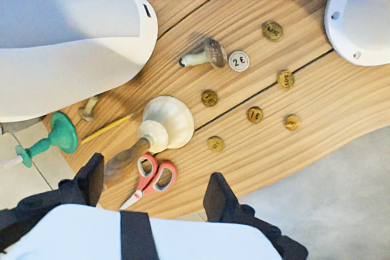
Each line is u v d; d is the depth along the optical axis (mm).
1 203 359
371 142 950
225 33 219
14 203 374
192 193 334
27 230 65
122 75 223
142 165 340
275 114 242
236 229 77
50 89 122
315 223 1320
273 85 230
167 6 221
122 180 167
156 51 252
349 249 1332
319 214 1275
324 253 1432
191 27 227
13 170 401
